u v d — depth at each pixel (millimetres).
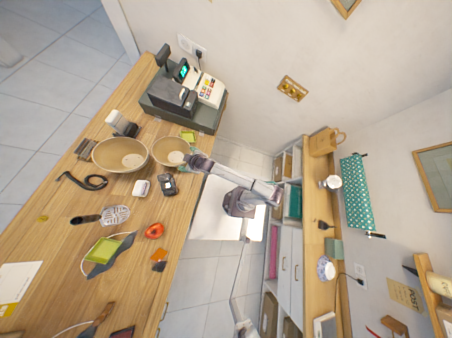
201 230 816
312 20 646
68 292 474
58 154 1101
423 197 869
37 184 1008
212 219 864
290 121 1374
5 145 985
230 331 1355
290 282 1163
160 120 779
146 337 535
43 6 1311
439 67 778
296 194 1600
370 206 1025
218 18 675
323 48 749
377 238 1028
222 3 623
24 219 470
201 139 876
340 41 711
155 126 760
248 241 662
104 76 1406
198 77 835
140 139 707
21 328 416
